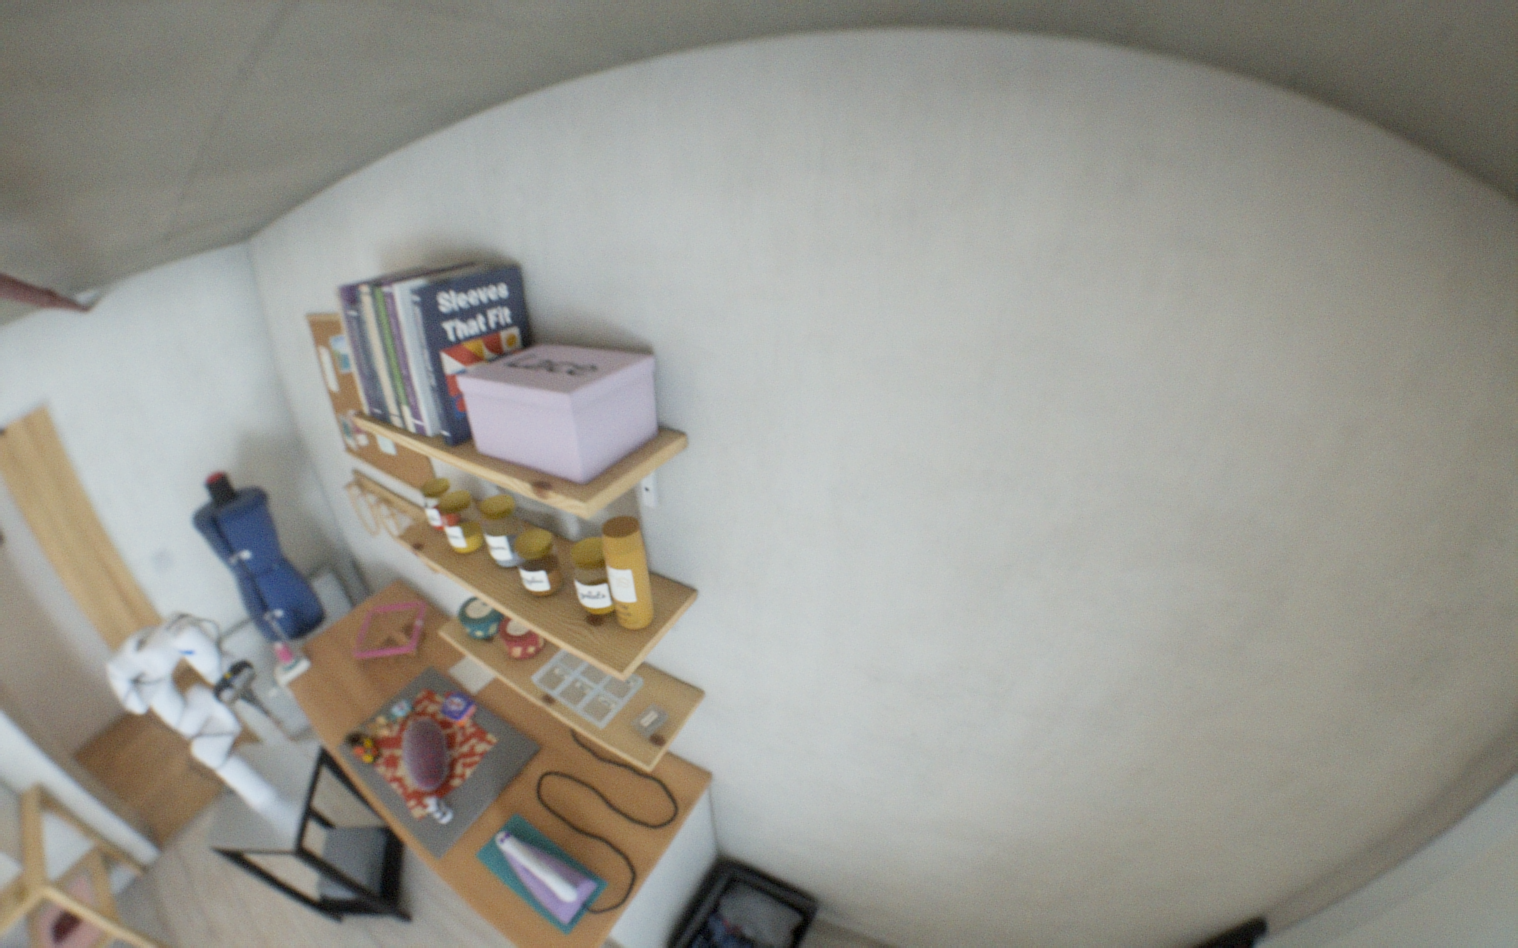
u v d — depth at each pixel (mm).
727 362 581
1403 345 219
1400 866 294
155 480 1138
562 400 485
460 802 976
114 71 100
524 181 582
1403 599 285
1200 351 340
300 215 934
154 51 111
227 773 826
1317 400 291
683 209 510
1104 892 732
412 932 1213
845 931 1401
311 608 1461
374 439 1187
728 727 983
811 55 371
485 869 854
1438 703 271
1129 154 297
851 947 1347
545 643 1030
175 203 437
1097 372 399
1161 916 693
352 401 1167
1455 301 169
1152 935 739
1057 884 782
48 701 1038
